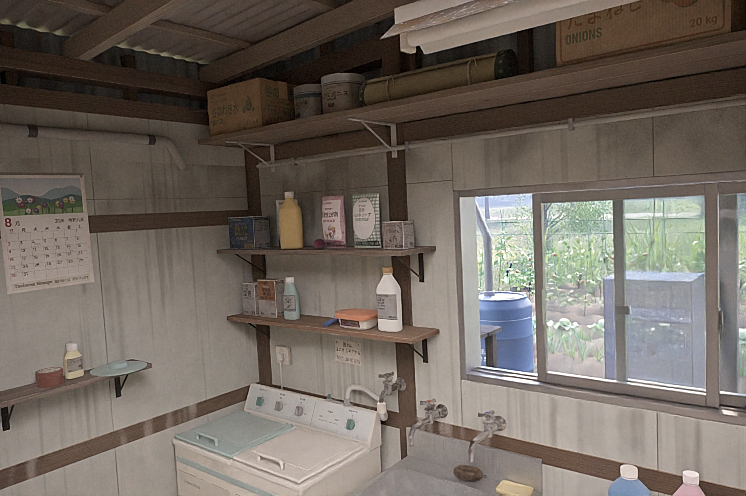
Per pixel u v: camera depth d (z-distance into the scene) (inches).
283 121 92.95
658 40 53.28
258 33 95.80
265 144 101.87
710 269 63.20
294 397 100.64
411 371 88.60
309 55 102.18
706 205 62.90
